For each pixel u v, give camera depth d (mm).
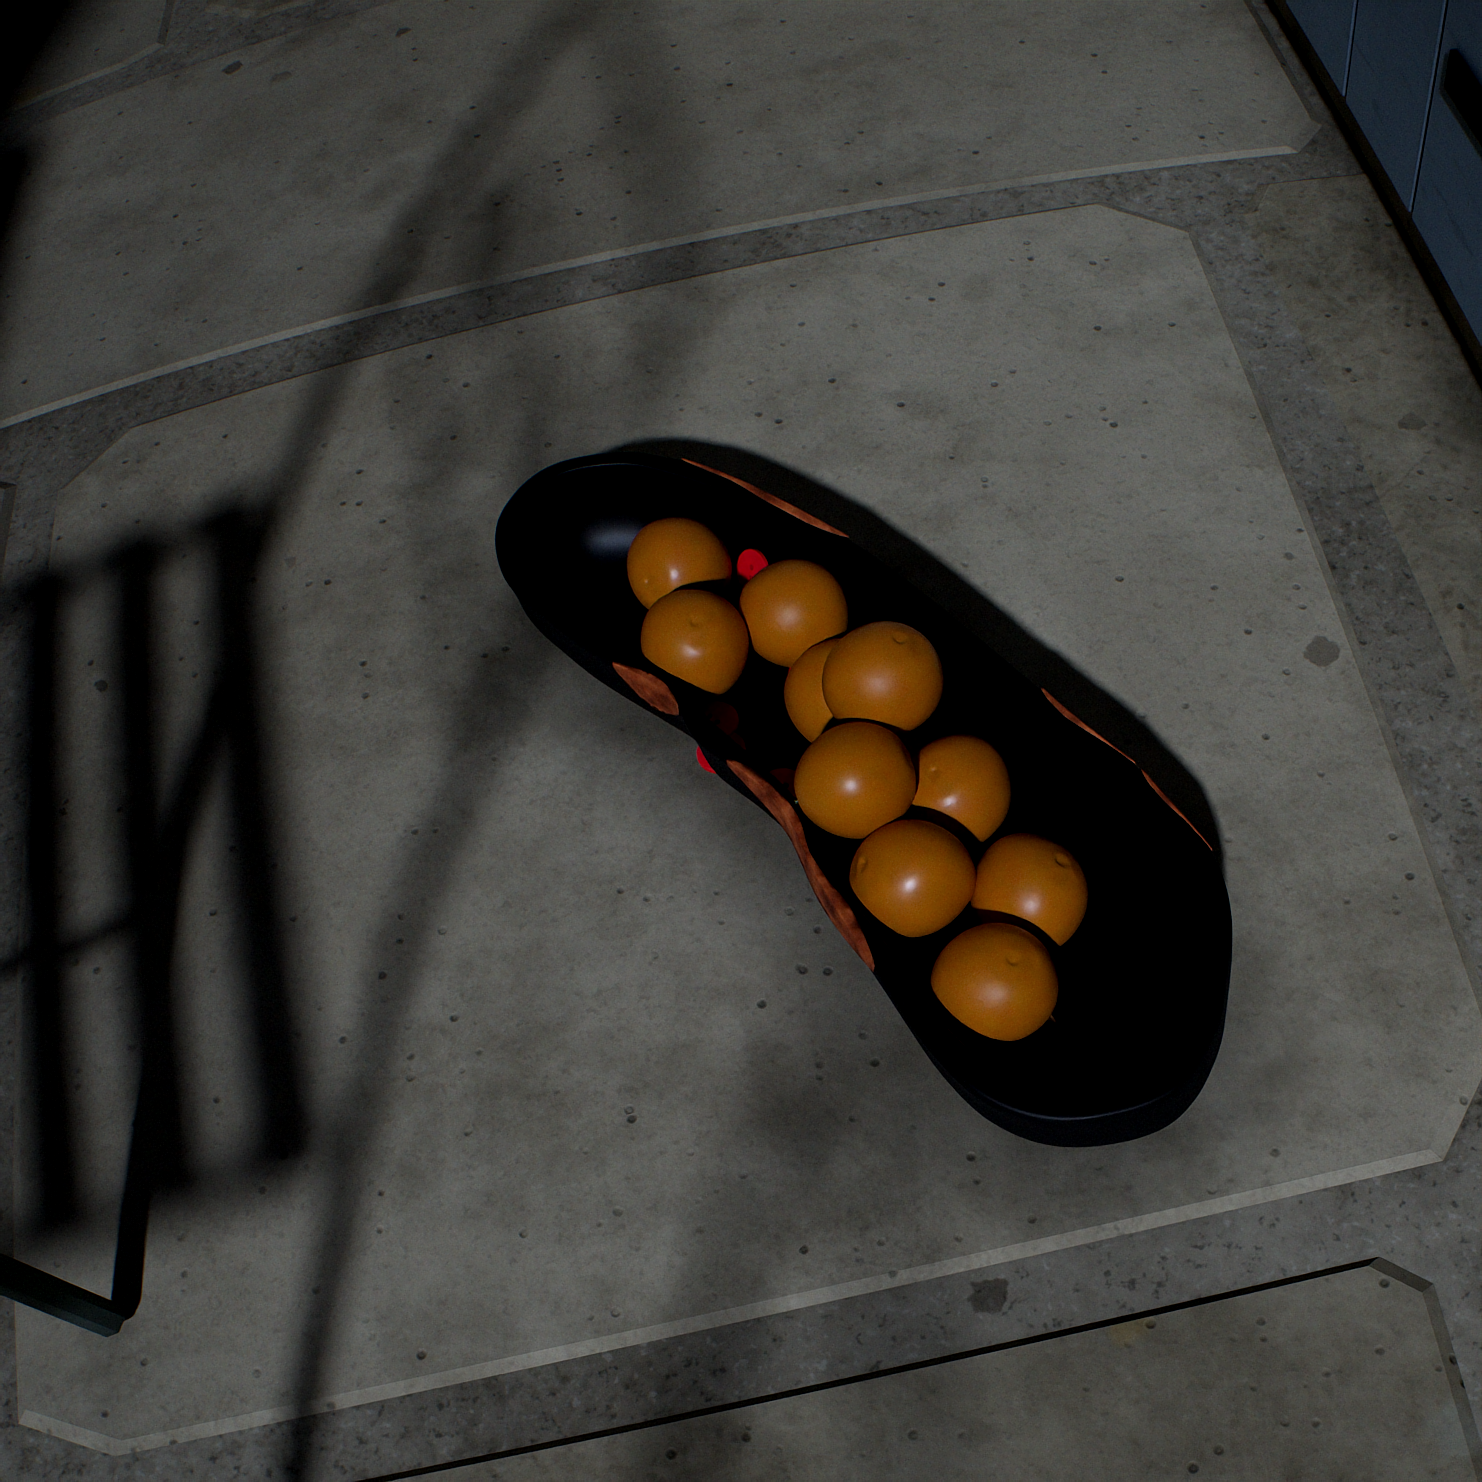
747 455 935
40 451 966
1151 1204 769
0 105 1131
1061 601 892
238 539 924
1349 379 952
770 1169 777
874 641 757
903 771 753
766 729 846
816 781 747
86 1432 733
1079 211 1010
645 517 878
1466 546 905
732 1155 779
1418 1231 766
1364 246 996
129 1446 731
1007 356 961
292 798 855
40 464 961
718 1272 759
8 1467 728
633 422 947
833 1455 728
